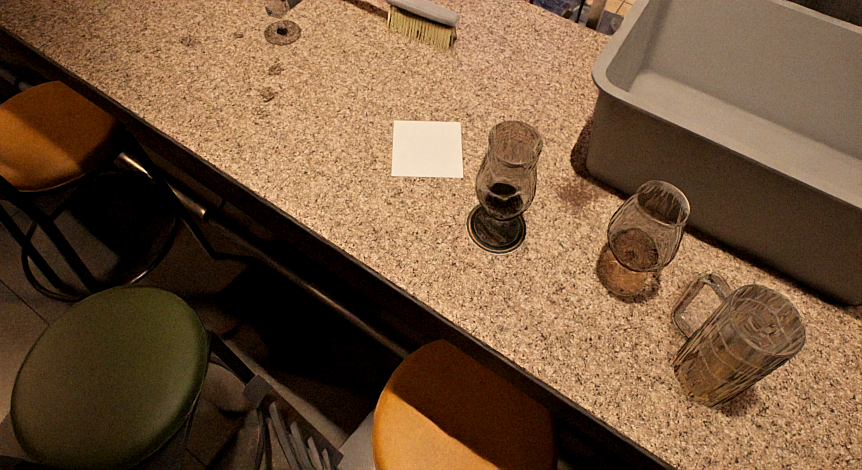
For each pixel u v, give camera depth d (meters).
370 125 0.912
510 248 0.779
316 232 0.785
